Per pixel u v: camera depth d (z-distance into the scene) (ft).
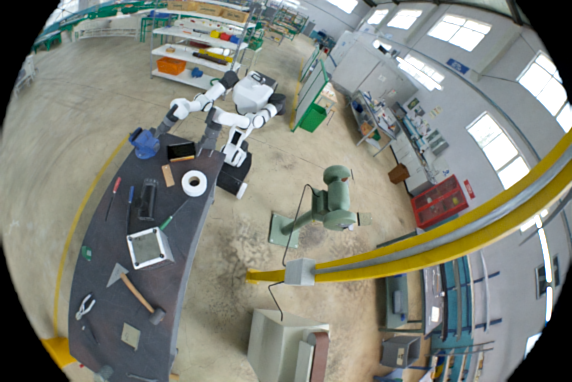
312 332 2.681
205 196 3.213
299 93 13.324
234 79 3.358
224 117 2.574
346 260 1.743
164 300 1.913
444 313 6.690
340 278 1.704
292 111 11.638
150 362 1.105
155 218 2.510
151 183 2.484
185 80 7.840
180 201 2.908
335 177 4.410
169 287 2.075
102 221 1.870
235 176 6.314
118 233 1.987
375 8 32.772
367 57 15.289
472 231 0.623
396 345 4.717
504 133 5.902
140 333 1.350
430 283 5.251
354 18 41.272
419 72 8.947
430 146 13.361
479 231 0.600
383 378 3.747
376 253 1.407
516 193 0.375
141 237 1.778
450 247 0.776
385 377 3.836
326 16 42.848
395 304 6.449
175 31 5.332
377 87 18.079
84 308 0.880
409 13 18.041
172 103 2.474
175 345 2.604
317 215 4.320
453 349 4.268
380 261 1.255
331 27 46.503
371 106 13.207
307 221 5.169
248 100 3.519
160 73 7.228
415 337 4.754
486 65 5.888
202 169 3.463
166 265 2.222
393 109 19.949
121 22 6.006
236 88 3.373
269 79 3.741
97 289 1.268
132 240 1.681
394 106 19.522
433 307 4.590
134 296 1.655
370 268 1.396
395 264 1.166
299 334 2.682
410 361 3.939
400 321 6.000
